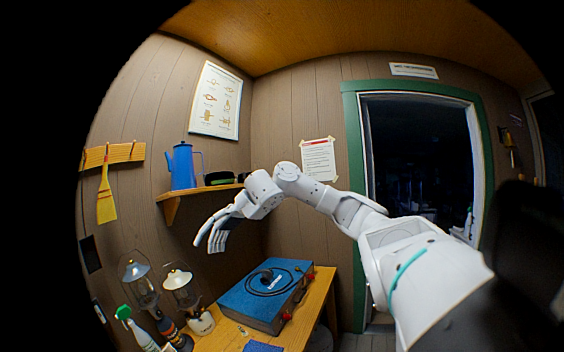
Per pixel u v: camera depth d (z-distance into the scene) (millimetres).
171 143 435
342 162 950
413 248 130
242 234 1000
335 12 335
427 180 7098
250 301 580
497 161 676
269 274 755
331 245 1080
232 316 532
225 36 333
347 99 838
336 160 956
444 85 648
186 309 369
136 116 178
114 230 162
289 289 688
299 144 981
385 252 215
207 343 361
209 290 651
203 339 373
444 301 65
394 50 659
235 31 328
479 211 821
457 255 88
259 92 952
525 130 468
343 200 469
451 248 100
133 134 201
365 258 219
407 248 137
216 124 697
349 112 856
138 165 275
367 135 1001
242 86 827
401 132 3242
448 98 687
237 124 867
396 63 700
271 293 652
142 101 172
